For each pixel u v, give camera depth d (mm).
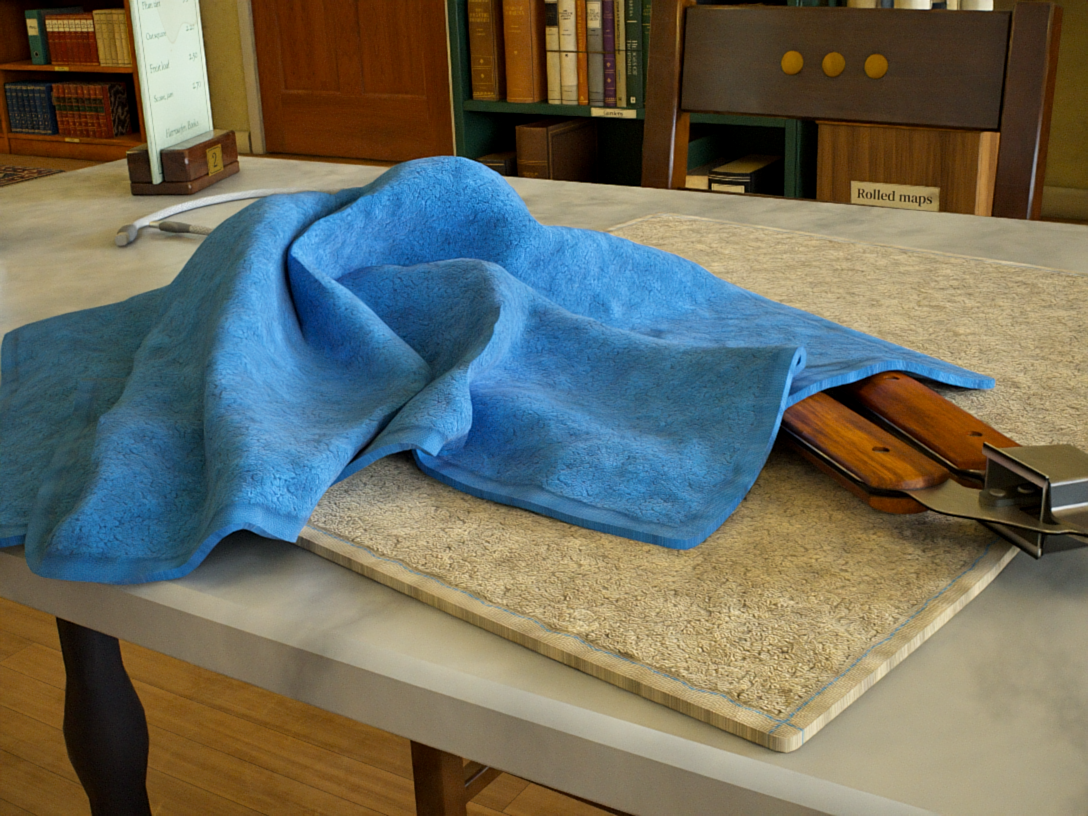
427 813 1192
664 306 640
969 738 332
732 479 454
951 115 1163
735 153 2997
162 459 465
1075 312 639
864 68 1199
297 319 556
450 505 463
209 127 1084
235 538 455
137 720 999
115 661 986
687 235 810
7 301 750
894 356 577
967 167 2480
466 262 561
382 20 4960
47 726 1650
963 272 711
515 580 411
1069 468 405
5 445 533
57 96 5499
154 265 812
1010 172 1137
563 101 2905
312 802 1492
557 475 461
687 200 920
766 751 331
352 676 388
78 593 447
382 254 586
